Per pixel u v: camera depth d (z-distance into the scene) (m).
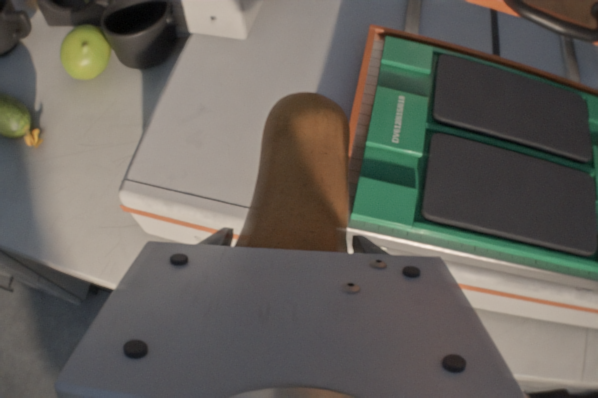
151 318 0.119
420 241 0.314
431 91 0.361
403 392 0.097
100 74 0.538
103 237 0.451
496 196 0.314
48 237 0.451
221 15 0.401
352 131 0.342
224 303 0.130
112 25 0.510
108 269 0.438
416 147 0.334
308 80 0.406
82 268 0.438
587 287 0.311
